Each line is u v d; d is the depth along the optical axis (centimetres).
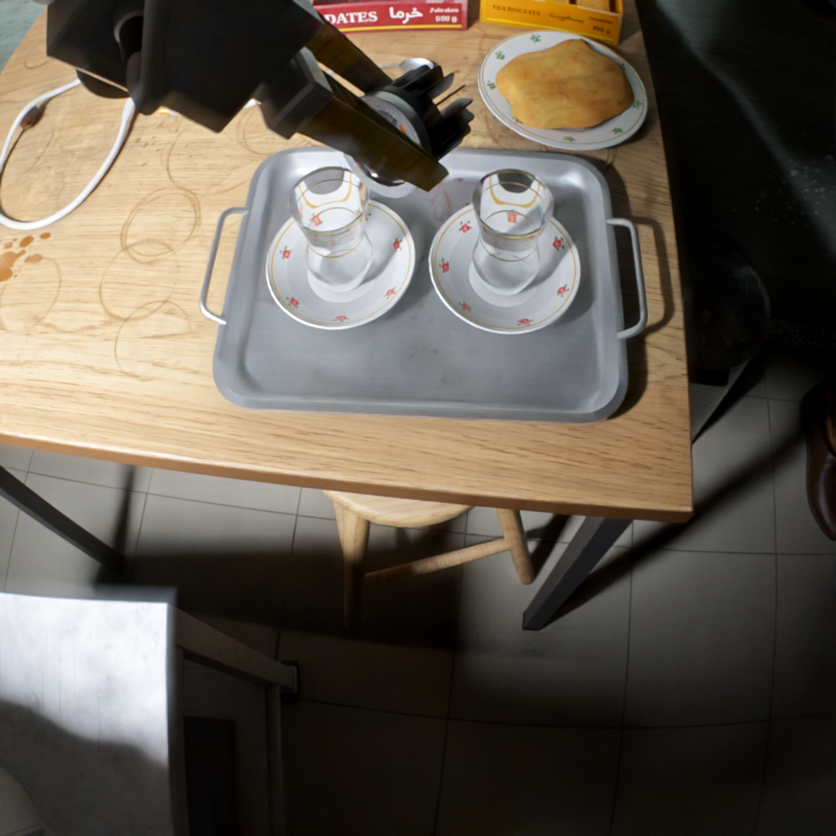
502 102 60.7
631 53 65.7
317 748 108.9
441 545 121.9
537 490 48.2
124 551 123.3
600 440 49.4
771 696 107.0
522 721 109.4
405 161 28.3
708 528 120.5
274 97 21.4
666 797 101.8
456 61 65.3
